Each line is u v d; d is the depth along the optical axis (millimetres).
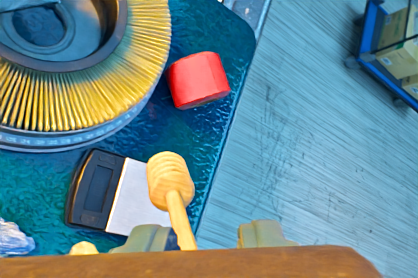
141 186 350
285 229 1715
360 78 2213
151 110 393
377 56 2036
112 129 341
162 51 347
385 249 2113
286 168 1773
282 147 1778
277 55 1848
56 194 330
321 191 1886
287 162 1782
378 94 2295
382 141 2247
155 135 392
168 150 398
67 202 320
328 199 1907
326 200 1897
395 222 2204
